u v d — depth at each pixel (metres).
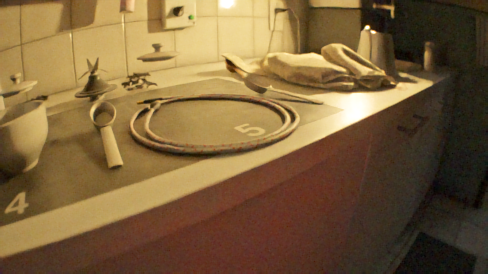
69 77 0.560
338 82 0.455
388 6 0.801
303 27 1.045
